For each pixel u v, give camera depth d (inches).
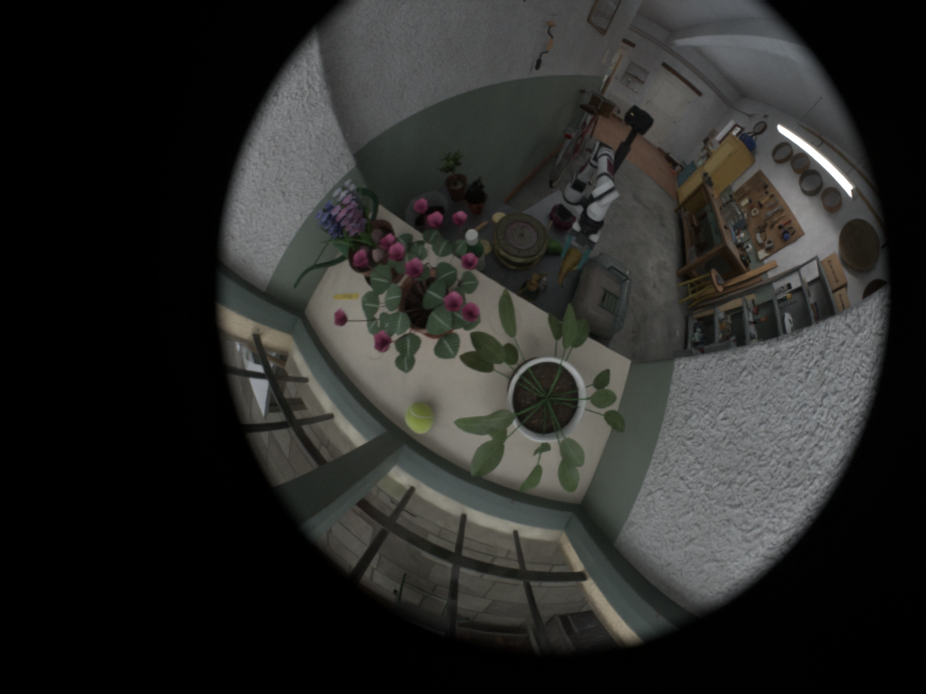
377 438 7.28
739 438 5.30
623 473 11.37
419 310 11.87
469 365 11.74
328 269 11.74
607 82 204.83
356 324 11.90
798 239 33.79
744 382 6.90
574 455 9.55
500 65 21.83
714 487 4.68
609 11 25.63
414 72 10.76
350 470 3.30
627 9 29.50
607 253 79.15
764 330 44.54
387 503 21.01
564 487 8.91
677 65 90.37
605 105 69.26
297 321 7.26
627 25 43.63
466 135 28.67
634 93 139.43
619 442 14.27
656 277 85.03
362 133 10.29
